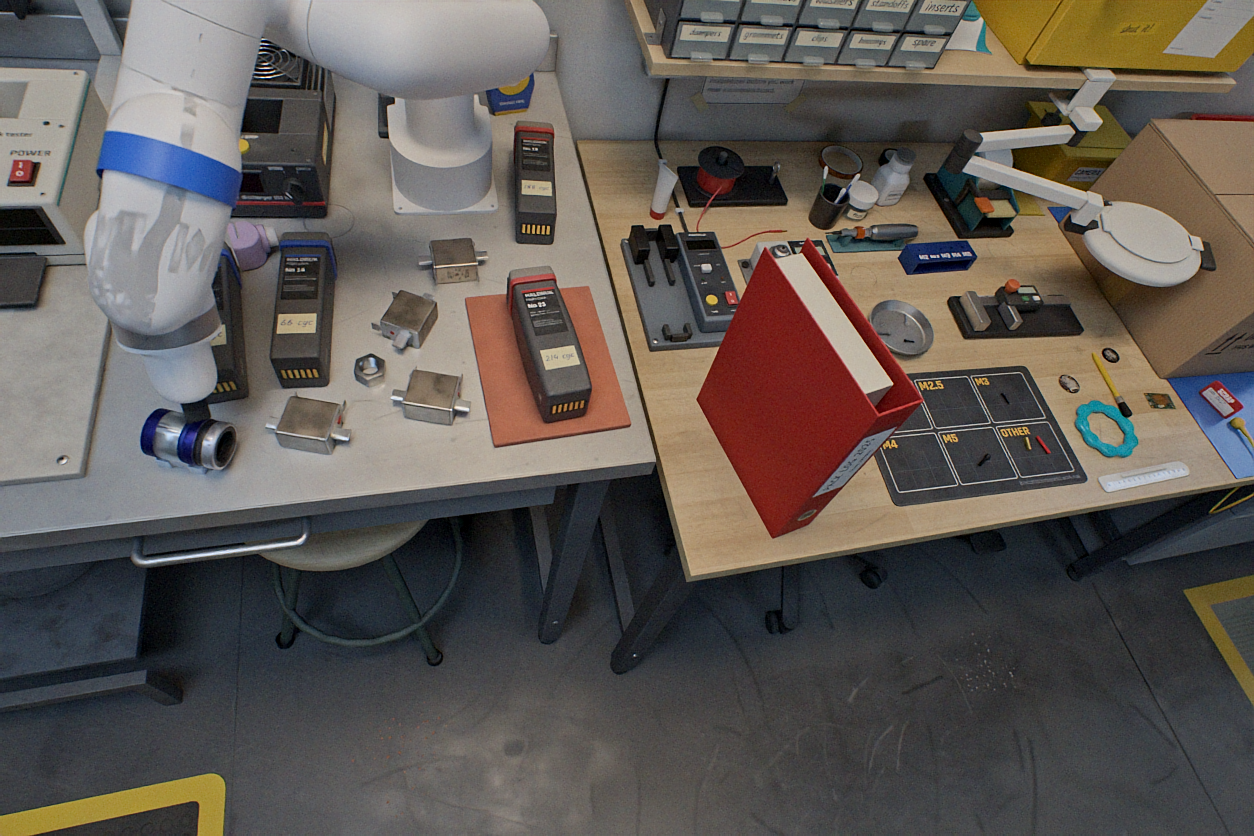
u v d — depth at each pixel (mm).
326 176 888
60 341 725
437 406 742
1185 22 1016
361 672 1445
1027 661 1715
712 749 1486
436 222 917
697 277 1077
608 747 1453
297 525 800
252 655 1425
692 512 921
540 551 1461
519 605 1575
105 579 1267
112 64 934
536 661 1518
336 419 722
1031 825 1516
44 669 1178
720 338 1061
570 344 767
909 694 1621
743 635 1628
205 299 555
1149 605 1858
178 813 1266
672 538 1675
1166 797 1598
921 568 1799
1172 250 1061
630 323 1067
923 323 1153
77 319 742
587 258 930
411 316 797
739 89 1254
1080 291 1293
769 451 868
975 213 1287
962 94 1375
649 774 1440
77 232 749
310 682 1419
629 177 1238
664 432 977
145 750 1309
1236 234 1072
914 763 1542
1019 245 1332
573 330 779
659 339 1040
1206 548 1815
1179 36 1035
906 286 1217
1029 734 1620
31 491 654
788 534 928
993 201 1291
